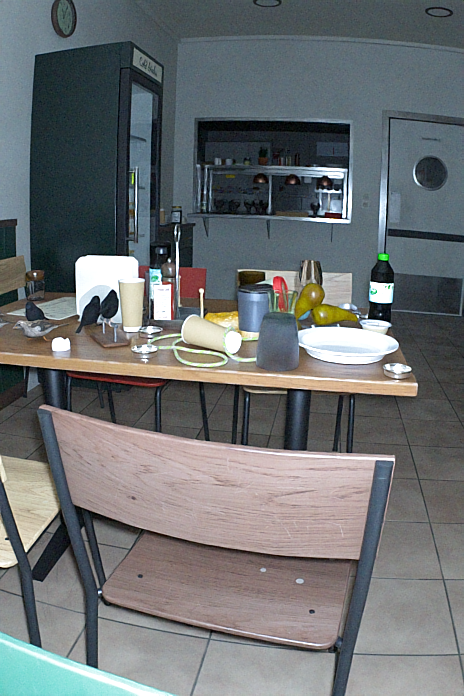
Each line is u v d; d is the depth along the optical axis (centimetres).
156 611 77.4
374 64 485.2
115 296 121.4
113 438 64.7
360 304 552.8
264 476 60.3
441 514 183.3
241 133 1148.8
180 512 66.2
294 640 71.7
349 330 126.5
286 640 71.9
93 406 280.8
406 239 532.2
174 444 61.7
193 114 530.9
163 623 130.3
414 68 478.6
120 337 122.5
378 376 101.8
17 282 261.3
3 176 251.9
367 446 241.7
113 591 81.2
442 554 159.4
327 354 108.6
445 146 499.5
